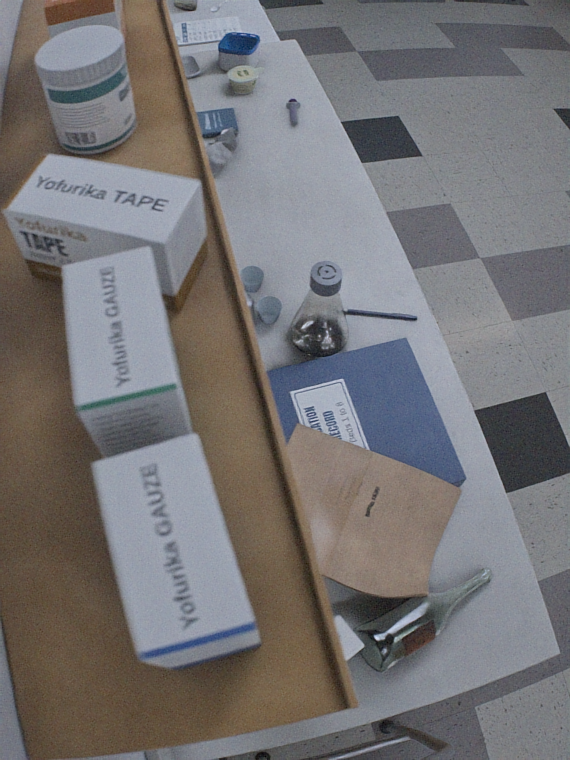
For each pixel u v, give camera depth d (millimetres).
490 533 930
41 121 646
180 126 633
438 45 3105
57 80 524
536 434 1990
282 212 1237
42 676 377
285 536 429
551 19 3413
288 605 406
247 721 368
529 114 2820
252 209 1241
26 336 506
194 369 492
